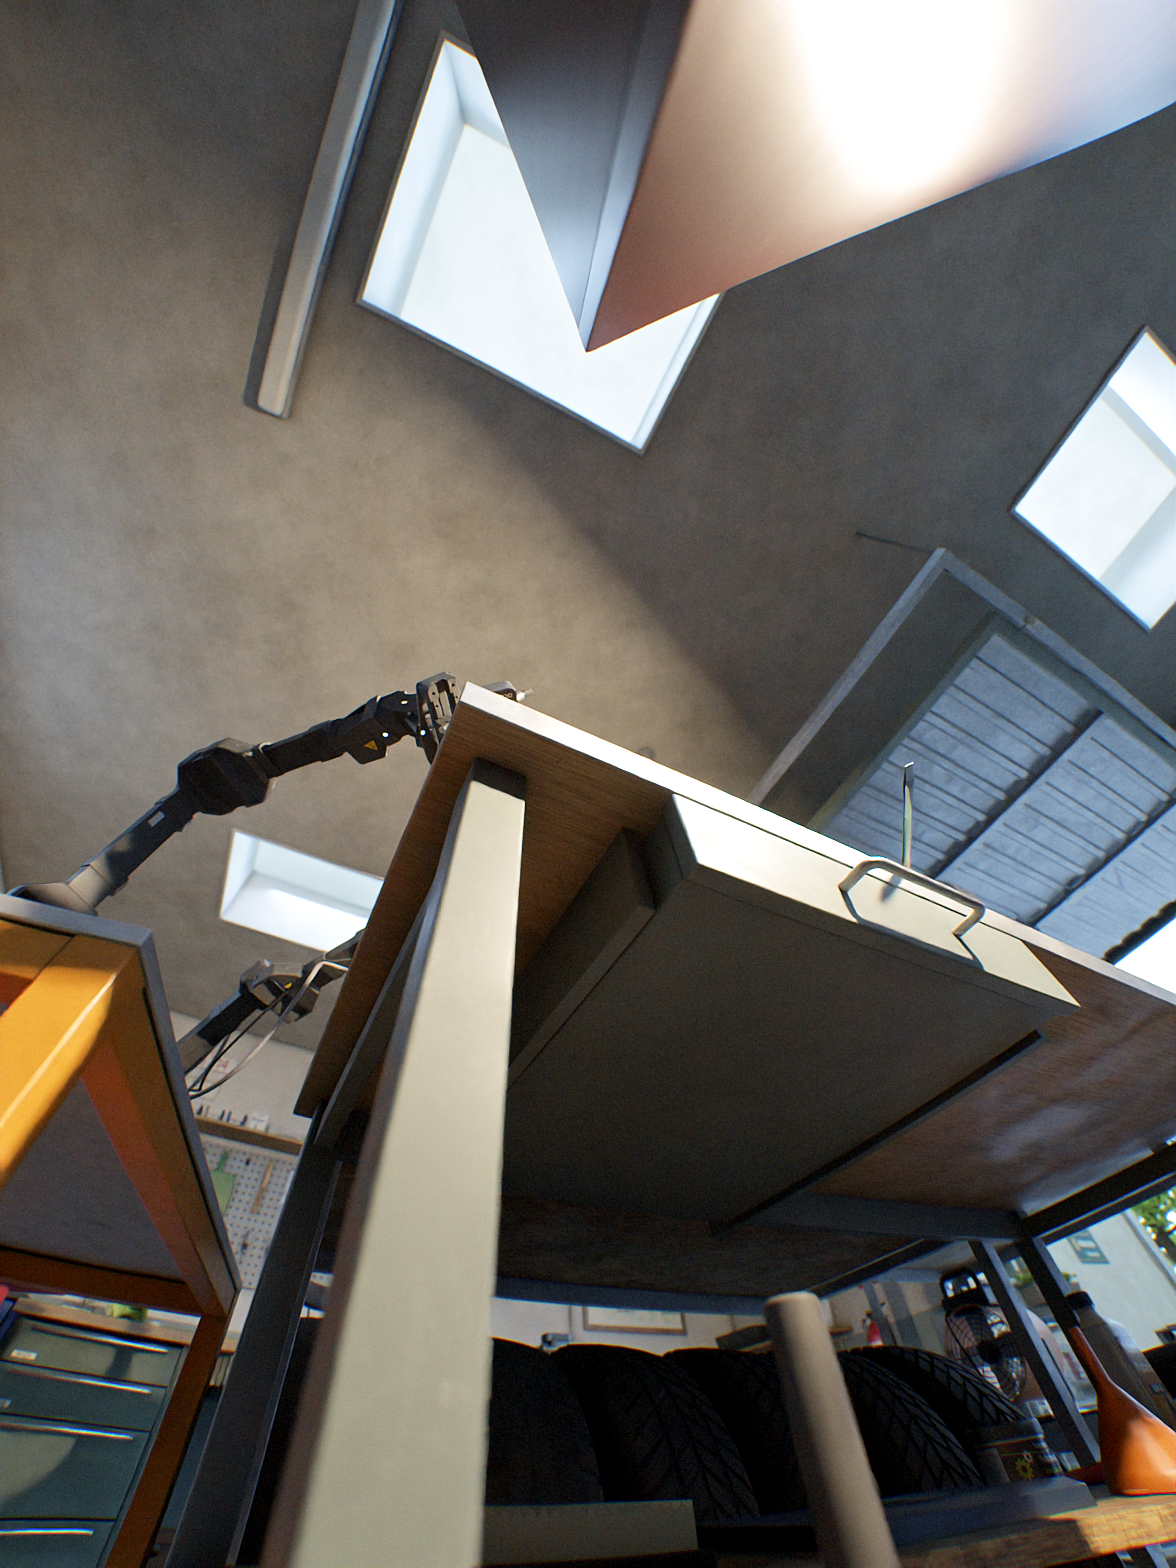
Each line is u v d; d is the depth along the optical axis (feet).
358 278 4.777
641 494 5.887
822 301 4.933
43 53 3.763
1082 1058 2.284
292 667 6.855
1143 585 6.951
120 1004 0.992
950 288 4.842
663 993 1.419
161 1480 1.788
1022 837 6.448
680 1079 1.660
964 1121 2.553
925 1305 7.496
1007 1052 1.670
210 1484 1.215
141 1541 1.652
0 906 0.987
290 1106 10.365
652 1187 2.130
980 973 1.391
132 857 2.061
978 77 0.630
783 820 1.611
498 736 1.322
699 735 7.512
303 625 6.571
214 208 4.412
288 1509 0.342
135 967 1.025
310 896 10.473
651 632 6.726
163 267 4.626
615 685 7.094
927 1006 1.500
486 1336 0.454
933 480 5.810
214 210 4.420
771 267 1.410
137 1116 1.166
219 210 4.423
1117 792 6.154
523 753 1.348
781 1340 0.742
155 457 5.514
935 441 5.597
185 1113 1.418
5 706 7.008
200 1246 1.756
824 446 5.637
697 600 6.523
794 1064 1.636
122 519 5.830
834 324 5.036
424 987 0.744
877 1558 0.528
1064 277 4.747
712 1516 1.859
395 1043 0.738
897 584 6.439
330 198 4.269
